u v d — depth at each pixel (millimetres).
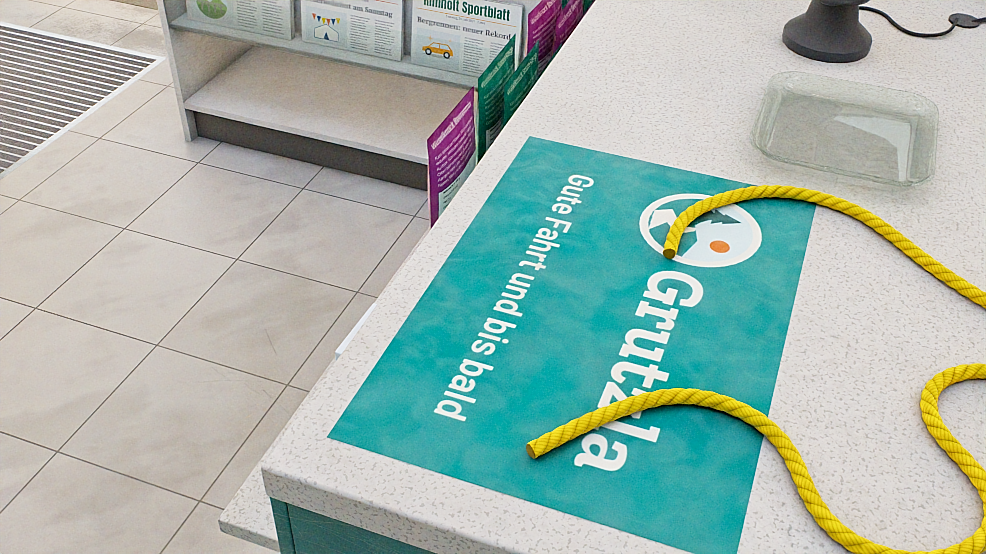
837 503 655
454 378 734
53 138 2622
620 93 1063
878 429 706
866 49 1133
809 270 841
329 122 2492
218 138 2625
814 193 909
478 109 1264
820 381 741
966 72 1119
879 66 1125
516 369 742
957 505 657
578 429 686
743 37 1172
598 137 995
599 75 1093
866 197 926
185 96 2553
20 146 2588
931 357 764
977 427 710
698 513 646
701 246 862
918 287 828
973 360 762
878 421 712
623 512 645
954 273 826
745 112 1039
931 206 917
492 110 1286
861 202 920
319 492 660
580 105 1042
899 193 932
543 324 781
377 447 682
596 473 669
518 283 818
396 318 783
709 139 997
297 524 702
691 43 1157
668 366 749
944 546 632
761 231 881
